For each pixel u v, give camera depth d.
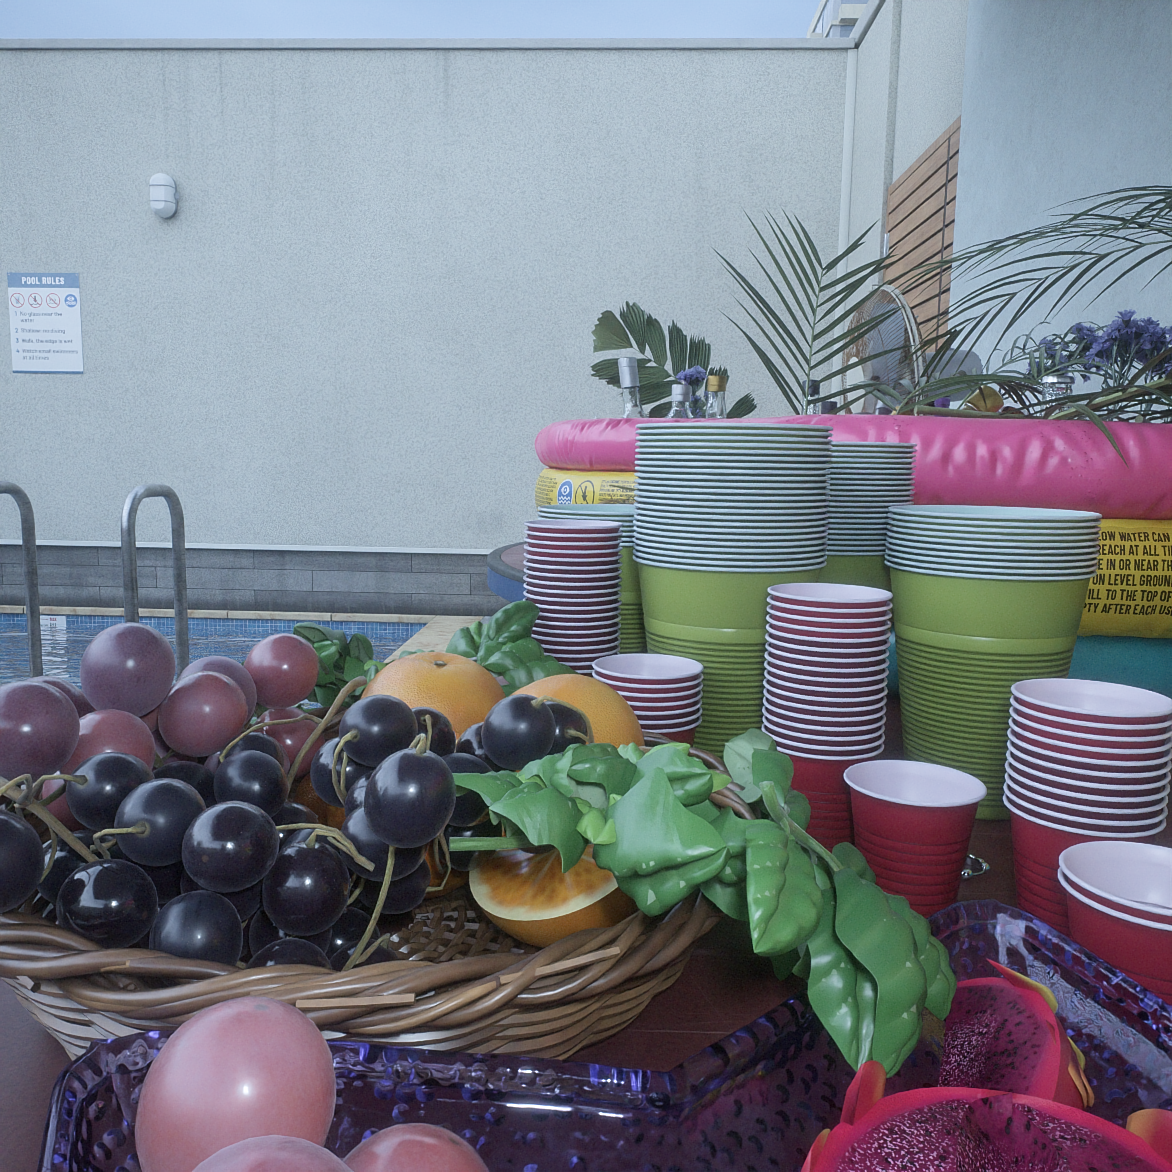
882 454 0.543
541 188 5.294
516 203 5.310
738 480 0.455
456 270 5.369
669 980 0.306
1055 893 0.337
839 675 0.399
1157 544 0.628
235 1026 0.149
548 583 0.494
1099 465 0.617
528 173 5.287
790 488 0.461
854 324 2.477
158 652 0.326
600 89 5.216
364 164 5.318
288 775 0.351
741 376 5.376
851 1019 0.229
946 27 3.816
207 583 5.684
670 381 1.975
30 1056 0.281
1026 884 0.347
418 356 5.438
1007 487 0.639
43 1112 0.258
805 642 0.401
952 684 0.469
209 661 0.374
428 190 5.321
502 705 0.305
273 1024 0.151
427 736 0.306
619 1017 0.279
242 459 5.554
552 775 0.263
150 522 5.624
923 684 0.482
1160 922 0.262
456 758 0.303
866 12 4.876
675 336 1.983
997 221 3.135
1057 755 0.327
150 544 5.636
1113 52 2.403
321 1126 0.150
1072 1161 0.182
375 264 5.383
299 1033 0.153
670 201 5.274
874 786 0.395
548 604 0.498
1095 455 0.618
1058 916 0.338
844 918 0.229
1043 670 0.461
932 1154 0.182
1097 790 0.324
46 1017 0.254
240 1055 0.146
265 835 0.246
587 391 5.422
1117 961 0.271
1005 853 0.439
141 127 5.343
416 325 5.416
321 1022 0.219
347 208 5.351
